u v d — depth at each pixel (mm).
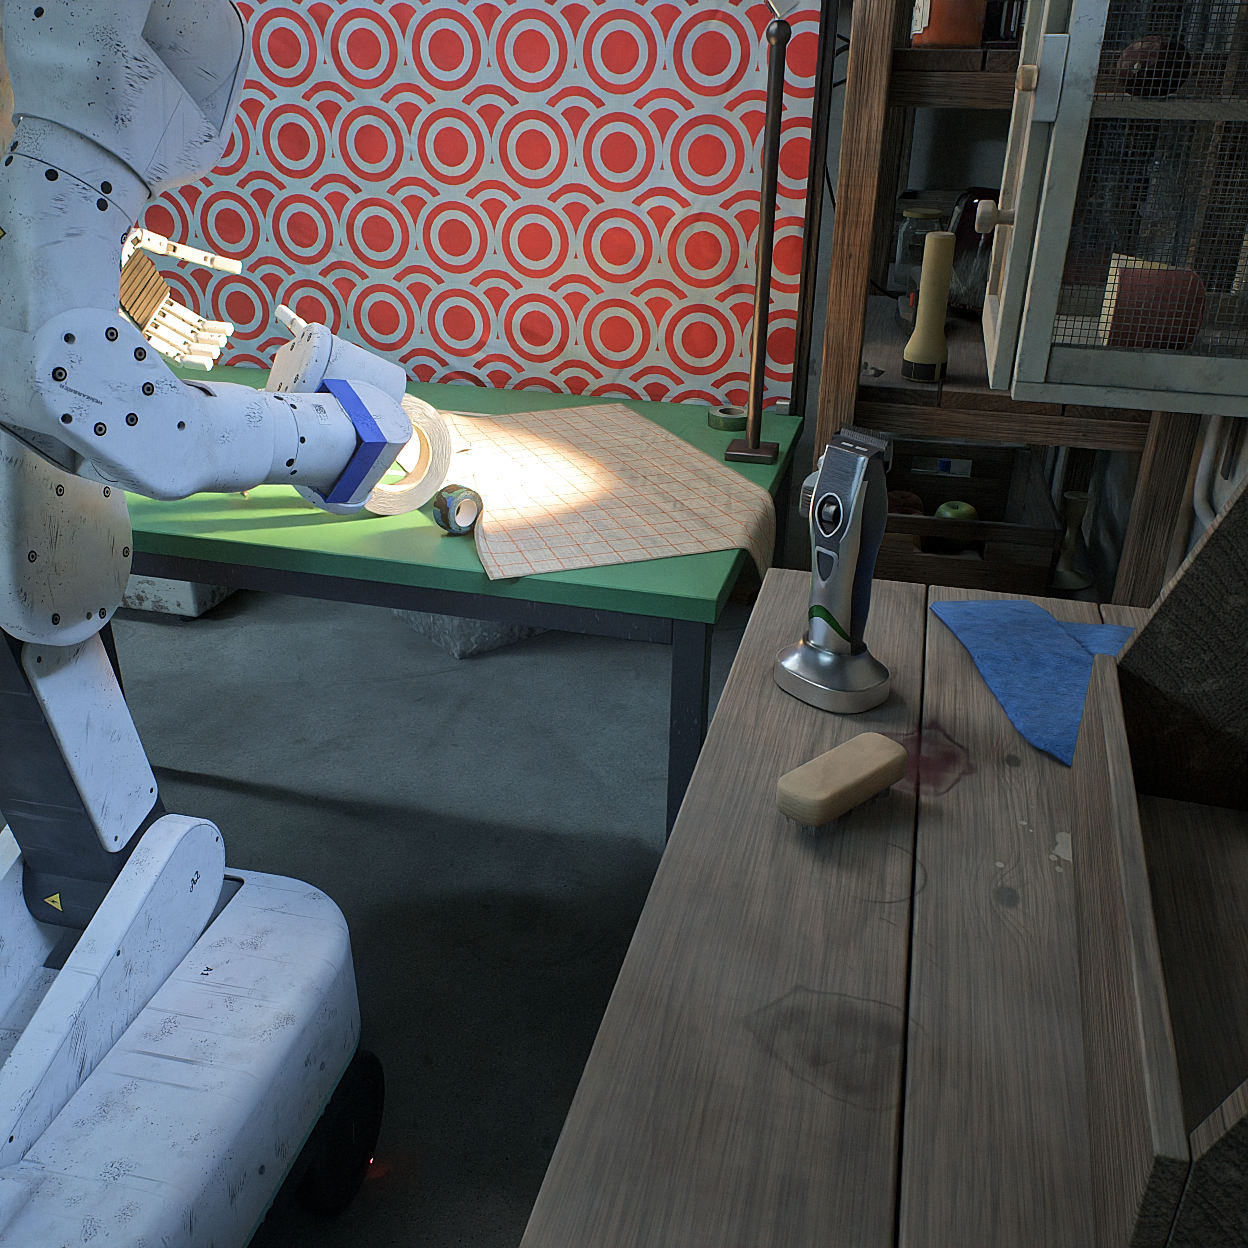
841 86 2566
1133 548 1398
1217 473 1319
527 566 1137
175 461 831
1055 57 879
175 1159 1007
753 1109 515
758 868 669
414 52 1585
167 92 776
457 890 1930
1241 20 1115
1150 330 1053
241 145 1703
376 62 1604
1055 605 1001
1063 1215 469
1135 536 1392
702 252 1597
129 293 1265
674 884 655
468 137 1614
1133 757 719
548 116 1575
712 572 1133
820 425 1430
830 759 710
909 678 878
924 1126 508
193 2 792
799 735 802
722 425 1566
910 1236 460
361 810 2131
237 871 1365
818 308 2775
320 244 1735
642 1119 509
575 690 2547
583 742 2353
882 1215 468
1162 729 706
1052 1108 517
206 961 1228
